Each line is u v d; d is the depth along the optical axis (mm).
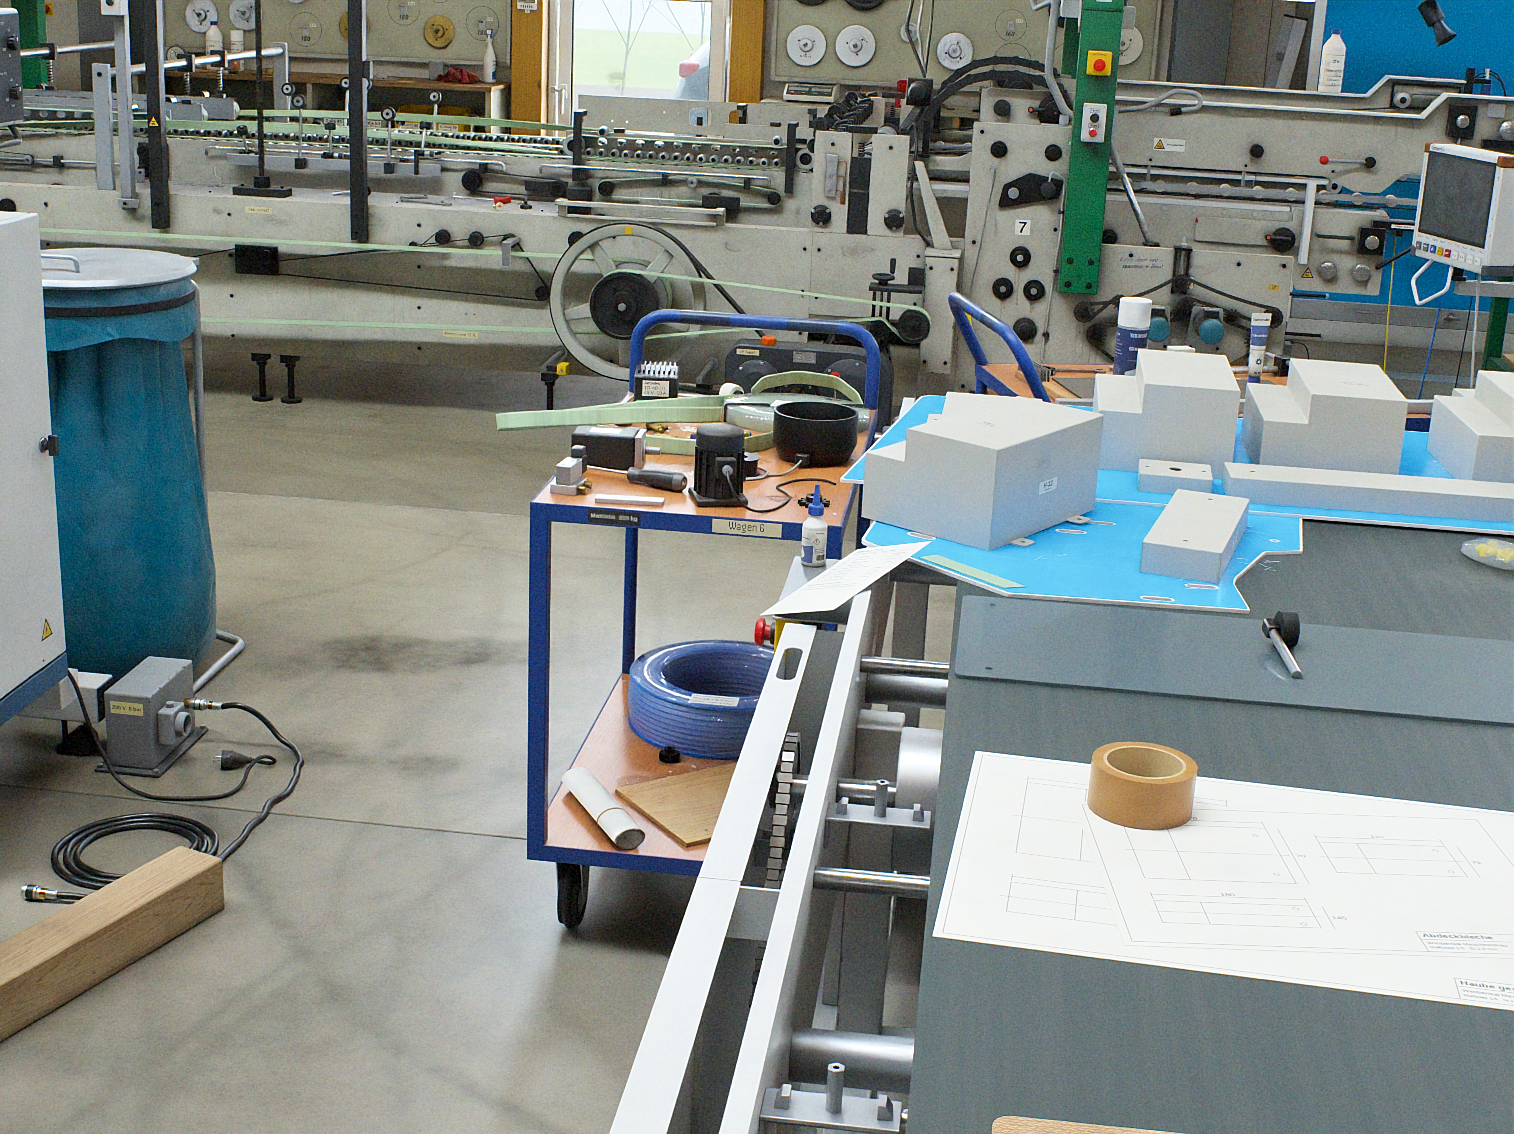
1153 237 6809
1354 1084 1468
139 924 3198
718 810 3396
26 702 3582
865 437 3586
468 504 5890
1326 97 7625
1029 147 6433
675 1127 1827
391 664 4576
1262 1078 1472
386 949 3290
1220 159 6702
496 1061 2977
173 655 4250
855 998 2572
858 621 2445
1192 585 2637
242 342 6987
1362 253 6685
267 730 4165
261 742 4103
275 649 4635
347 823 3749
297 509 5760
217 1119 2792
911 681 2636
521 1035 3051
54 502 3631
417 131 7818
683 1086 1863
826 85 9511
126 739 3908
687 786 3487
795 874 1768
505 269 6784
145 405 4112
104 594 4131
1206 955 1653
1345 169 6657
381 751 4087
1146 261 6494
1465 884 1802
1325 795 1987
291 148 7155
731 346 6762
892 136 6480
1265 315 4126
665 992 1652
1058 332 6602
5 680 3494
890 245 6588
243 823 3727
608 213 7077
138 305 4007
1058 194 6455
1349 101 7618
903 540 2773
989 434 2772
